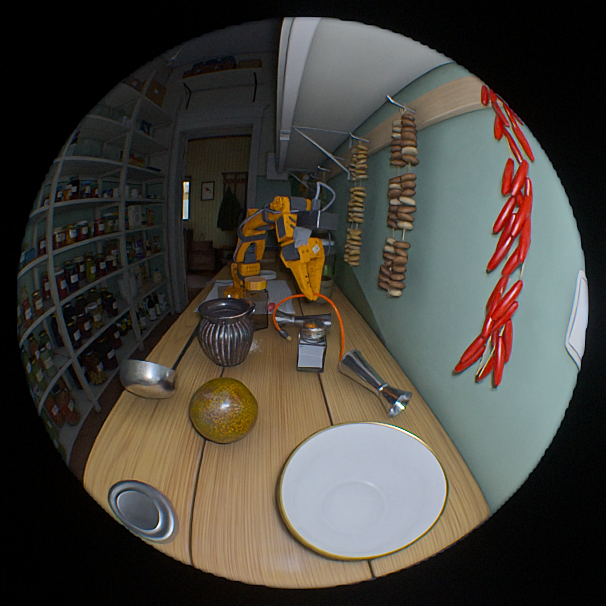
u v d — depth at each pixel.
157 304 2.070
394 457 0.177
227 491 0.162
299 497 0.146
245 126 1.853
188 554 0.071
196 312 0.543
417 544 0.089
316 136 0.662
